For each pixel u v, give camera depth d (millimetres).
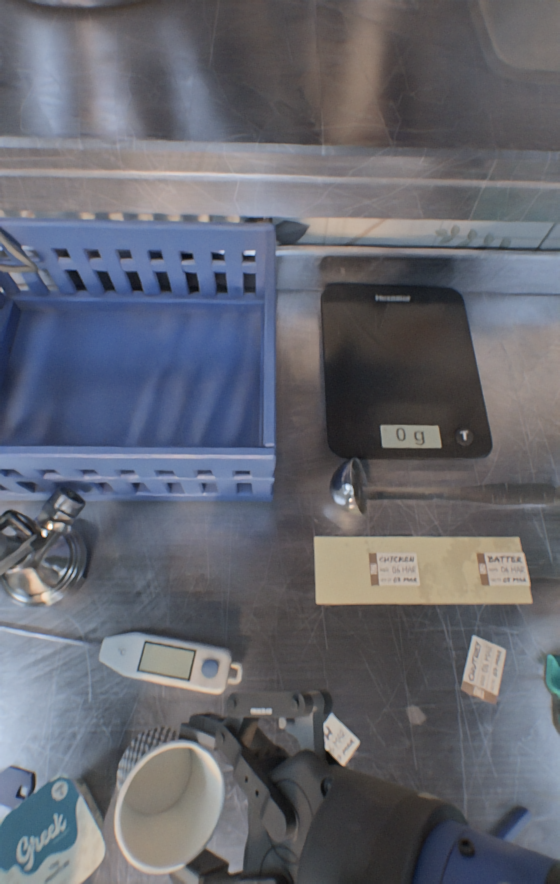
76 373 493
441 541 445
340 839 183
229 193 172
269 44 178
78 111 159
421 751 378
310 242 537
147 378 493
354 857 175
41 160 159
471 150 158
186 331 518
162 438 466
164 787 306
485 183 169
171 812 299
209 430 471
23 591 390
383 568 432
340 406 480
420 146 158
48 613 410
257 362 505
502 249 548
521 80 174
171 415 477
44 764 367
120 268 473
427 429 472
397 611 420
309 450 479
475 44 183
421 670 401
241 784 238
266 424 346
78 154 157
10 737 373
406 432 470
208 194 172
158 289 503
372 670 400
